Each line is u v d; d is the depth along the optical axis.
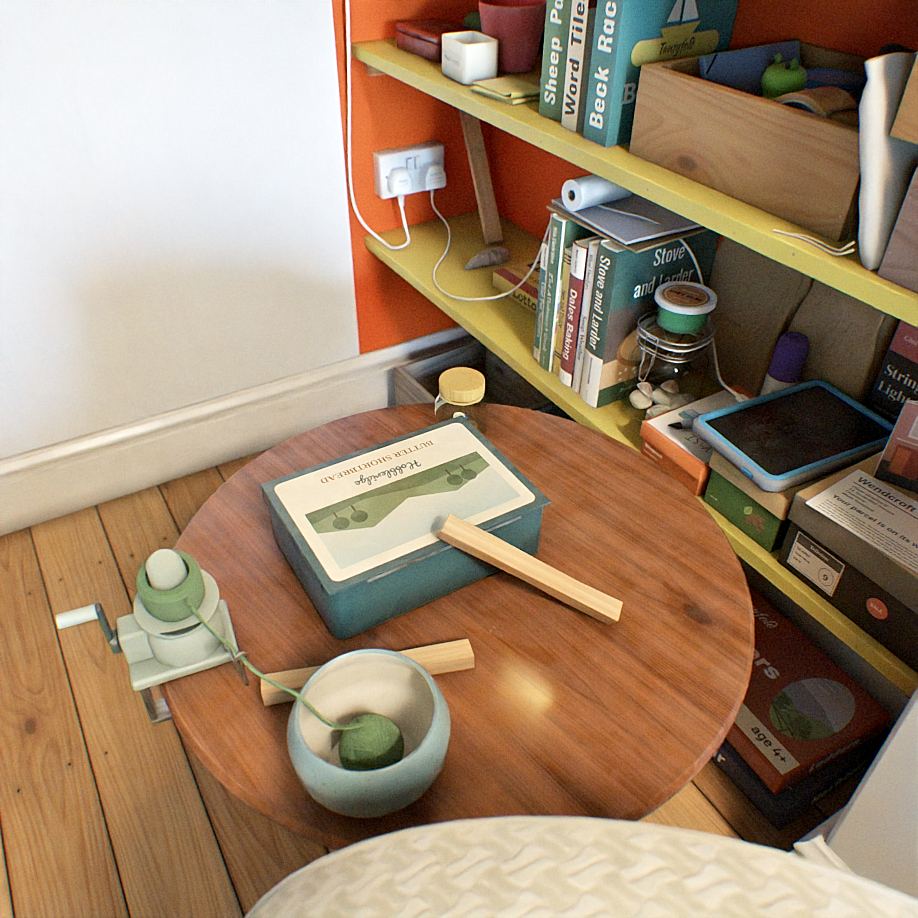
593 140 1.024
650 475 0.959
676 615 0.790
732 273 1.181
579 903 0.385
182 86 1.357
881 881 0.913
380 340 1.860
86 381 1.548
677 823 1.157
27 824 1.153
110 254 1.444
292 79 1.443
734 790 1.197
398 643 0.761
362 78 1.507
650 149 0.961
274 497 0.810
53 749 1.244
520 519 0.800
